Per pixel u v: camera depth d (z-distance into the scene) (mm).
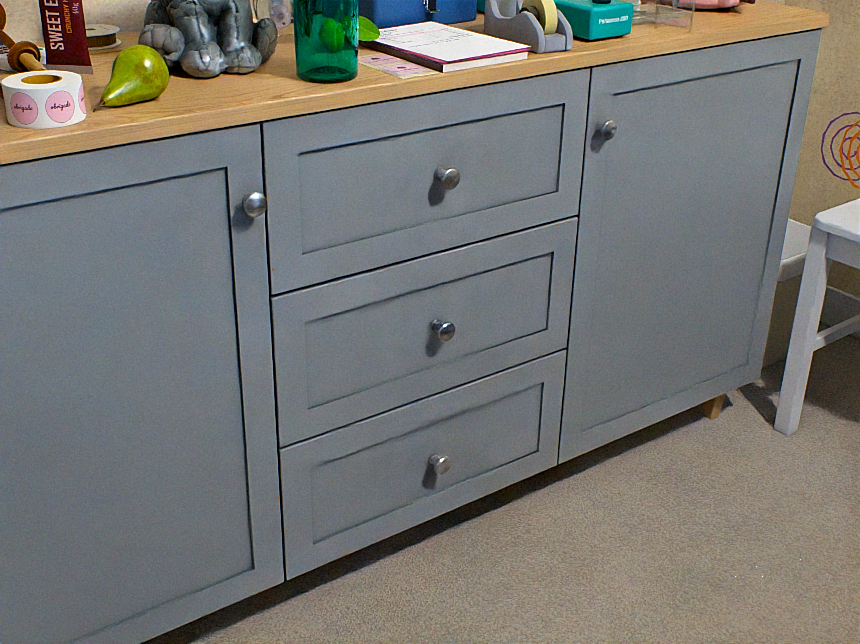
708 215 1809
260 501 1450
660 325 1845
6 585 1271
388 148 1362
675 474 1973
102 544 1330
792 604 1662
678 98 1653
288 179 1286
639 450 2043
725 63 1680
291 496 1480
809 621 1629
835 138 2406
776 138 1841
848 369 2346
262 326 1344
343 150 1323
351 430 1500
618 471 1978
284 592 1665
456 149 1429
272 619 1611
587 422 1825
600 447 2050
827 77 2384
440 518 1841
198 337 1300
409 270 1453
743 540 1803
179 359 1296
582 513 1862
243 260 1291
